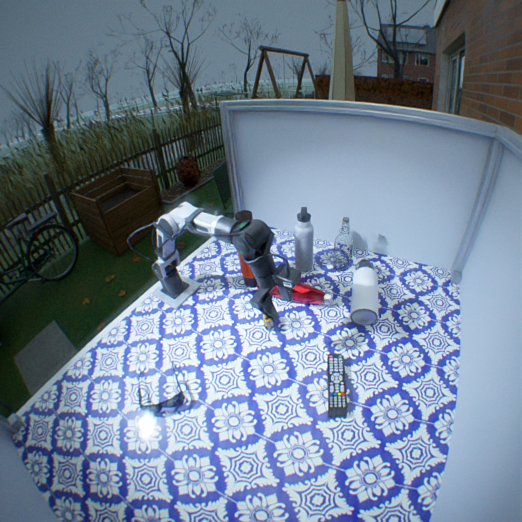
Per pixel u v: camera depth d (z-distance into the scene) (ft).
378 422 1.656
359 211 3.413
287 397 1.931
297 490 1.221
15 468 0.658
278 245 3.859
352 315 2.503
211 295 3.015
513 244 1.598
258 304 1.852
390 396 1.847
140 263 8.036
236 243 1.822
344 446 1.513
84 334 5.332
